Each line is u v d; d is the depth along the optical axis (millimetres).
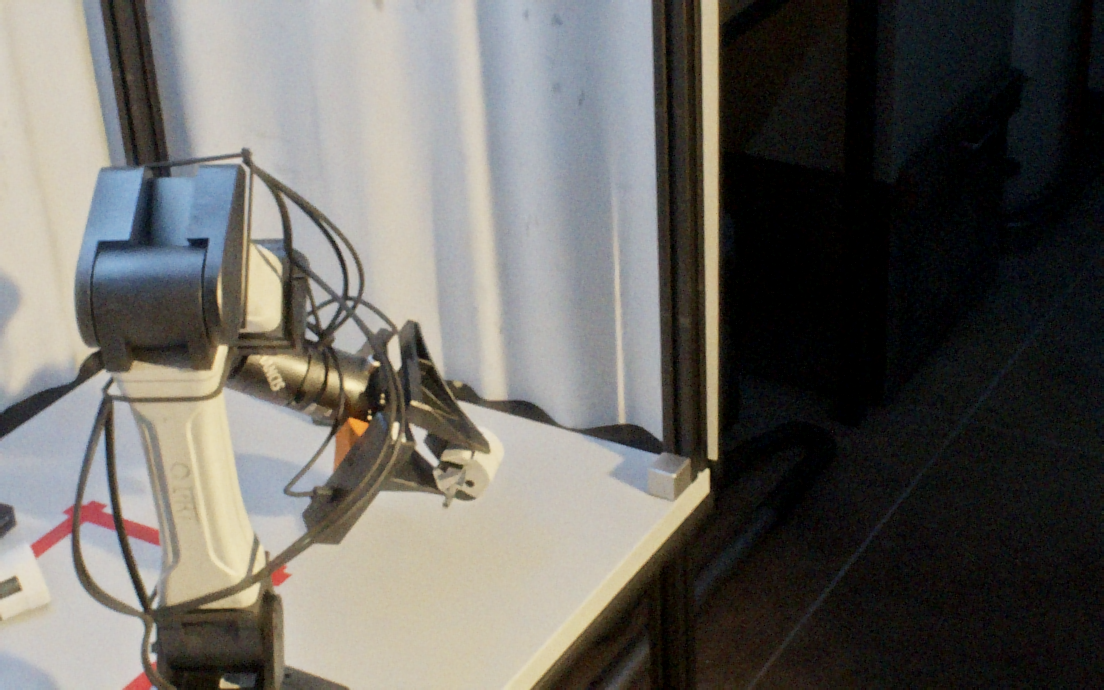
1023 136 3955
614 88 1680
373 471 1371
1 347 1894
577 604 1612
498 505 1739
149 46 1888
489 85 1742
